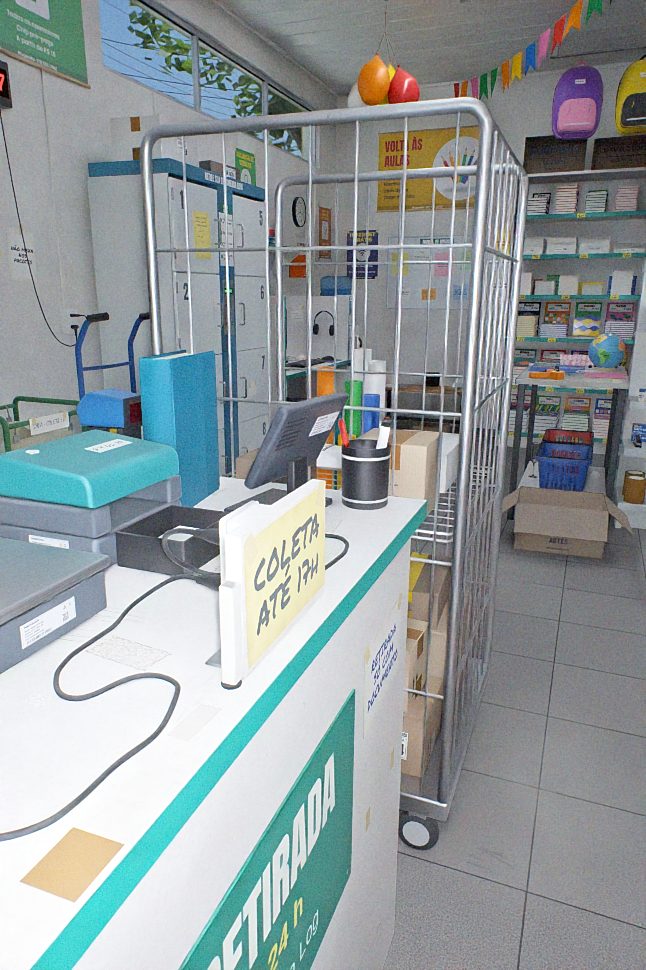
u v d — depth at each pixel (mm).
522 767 1873
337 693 868
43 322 3112
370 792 1085
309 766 782
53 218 3107
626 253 5160
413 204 5996
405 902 1458
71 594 682
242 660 609
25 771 497
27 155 2938
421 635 1600
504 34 4647
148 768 500
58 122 3081
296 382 5462
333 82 5696
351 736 933
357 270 6325
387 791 1201
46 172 3044
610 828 1666
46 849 429
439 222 5966
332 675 841
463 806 1728
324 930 906
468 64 5241
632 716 2106
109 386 3449
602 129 5372
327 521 1045
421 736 1551
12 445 2492
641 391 3742
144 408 1015
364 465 1079
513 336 1818
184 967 549
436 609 1749
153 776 492
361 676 966
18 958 360
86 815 456
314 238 5881
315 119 1246
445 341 1265
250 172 4736
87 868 414
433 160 5852
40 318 3093
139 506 944
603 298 5288
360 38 4726
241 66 4571
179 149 3235
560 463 3818
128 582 819
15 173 2889
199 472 1122
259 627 630
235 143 4513
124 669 631
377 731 1087
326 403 1033
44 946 367
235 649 592
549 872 1538
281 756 709
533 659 2425
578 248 5617
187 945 558
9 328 2937
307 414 997
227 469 3748
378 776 1125
